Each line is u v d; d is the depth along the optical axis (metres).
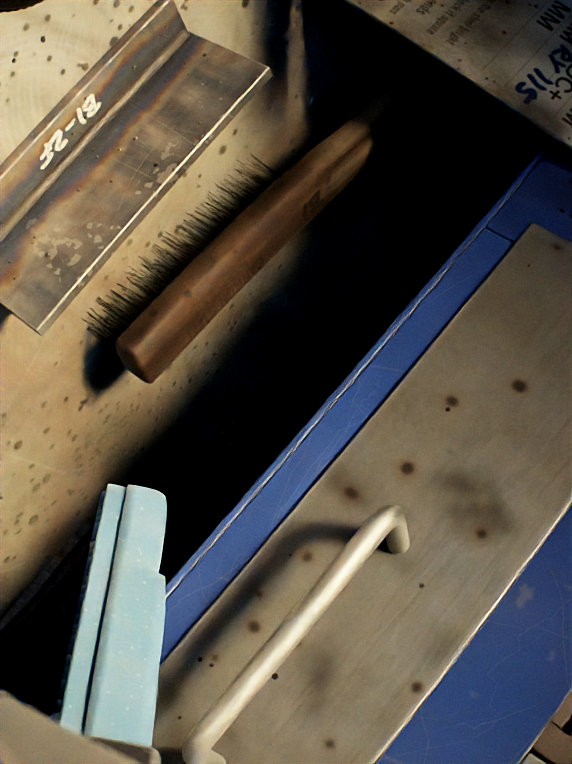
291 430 0.952
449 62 0.464
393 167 0.670
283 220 0.514
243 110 0.508
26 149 0.399
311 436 0.416
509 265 0.436
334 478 0.401
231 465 0.945
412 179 0.702
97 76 0.407
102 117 0.421
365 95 0.593
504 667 0.355
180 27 0.430
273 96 0.522
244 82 0.413
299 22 0.504
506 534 0.377
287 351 0.689
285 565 0.387
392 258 0.744
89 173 0.413
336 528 0.391
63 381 0.509
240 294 0.602
